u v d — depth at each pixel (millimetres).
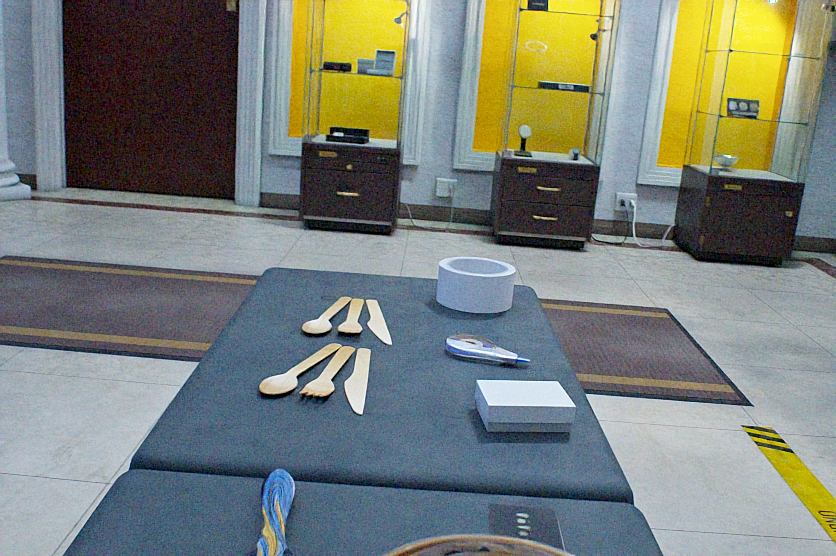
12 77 3848
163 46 3909
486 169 3868
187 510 550
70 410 1692
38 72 3803
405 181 3928
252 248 3158
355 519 556
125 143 4033
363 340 905
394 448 662
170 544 511
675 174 3863
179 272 2744
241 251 3100
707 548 1372
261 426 682
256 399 733
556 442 695
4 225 3216
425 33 3717
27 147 3932
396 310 1020
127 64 3934
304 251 3175
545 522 569
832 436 1854
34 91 3823
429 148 3885
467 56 3744
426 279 1172
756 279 3300
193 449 634
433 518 565
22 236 3068
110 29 3894
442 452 662
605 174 3894
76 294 2429
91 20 3885
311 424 693
